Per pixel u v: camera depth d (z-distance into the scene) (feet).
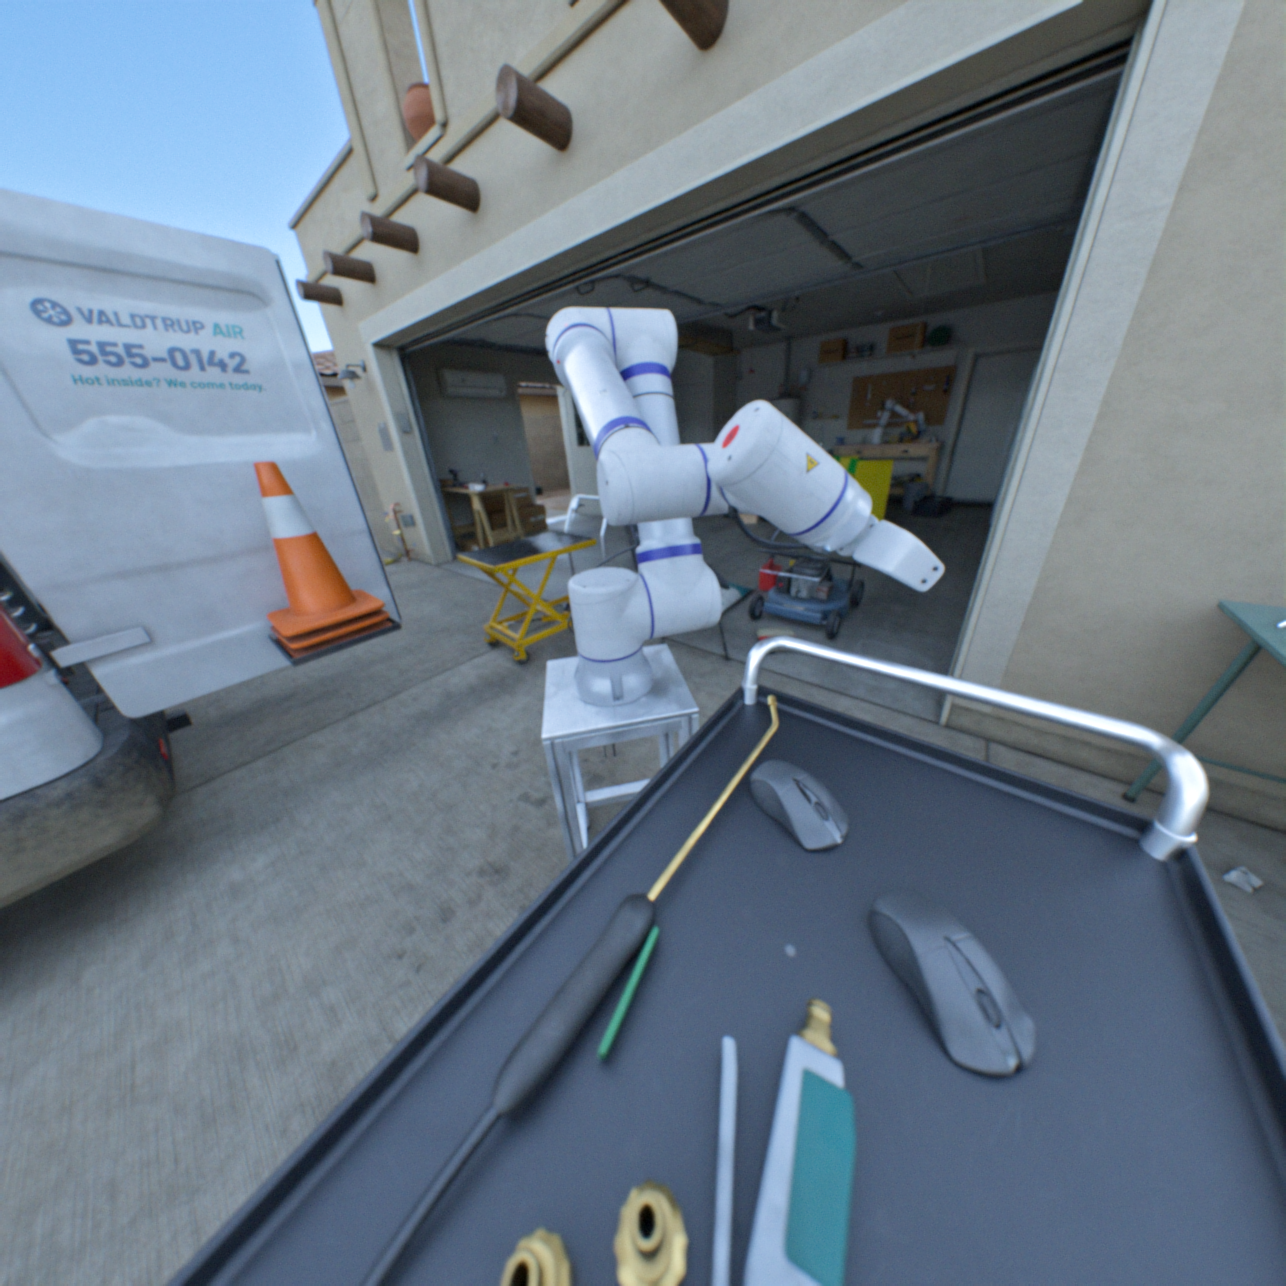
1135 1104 0.784
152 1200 2.396
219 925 3.790
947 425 19.945
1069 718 1.392
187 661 3.886
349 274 10.245
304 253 12.612
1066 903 1.110
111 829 3.367
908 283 14.371
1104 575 4.219
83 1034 3.114
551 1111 0.815
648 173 5.570
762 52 4.430
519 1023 0.942
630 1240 0.630
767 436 1.369
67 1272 2.196
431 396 15.891
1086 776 4.803
